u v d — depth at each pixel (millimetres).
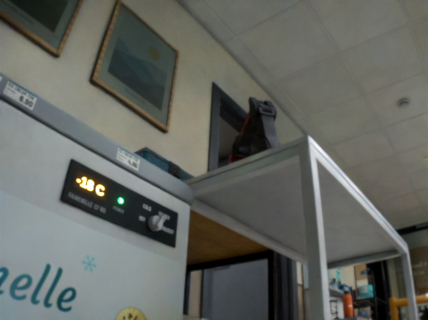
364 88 3105
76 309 586
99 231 678
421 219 5618
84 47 1630
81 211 659
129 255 718
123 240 718
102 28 1764
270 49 2801
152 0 2200
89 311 605
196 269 1646
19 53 1333
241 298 2754
